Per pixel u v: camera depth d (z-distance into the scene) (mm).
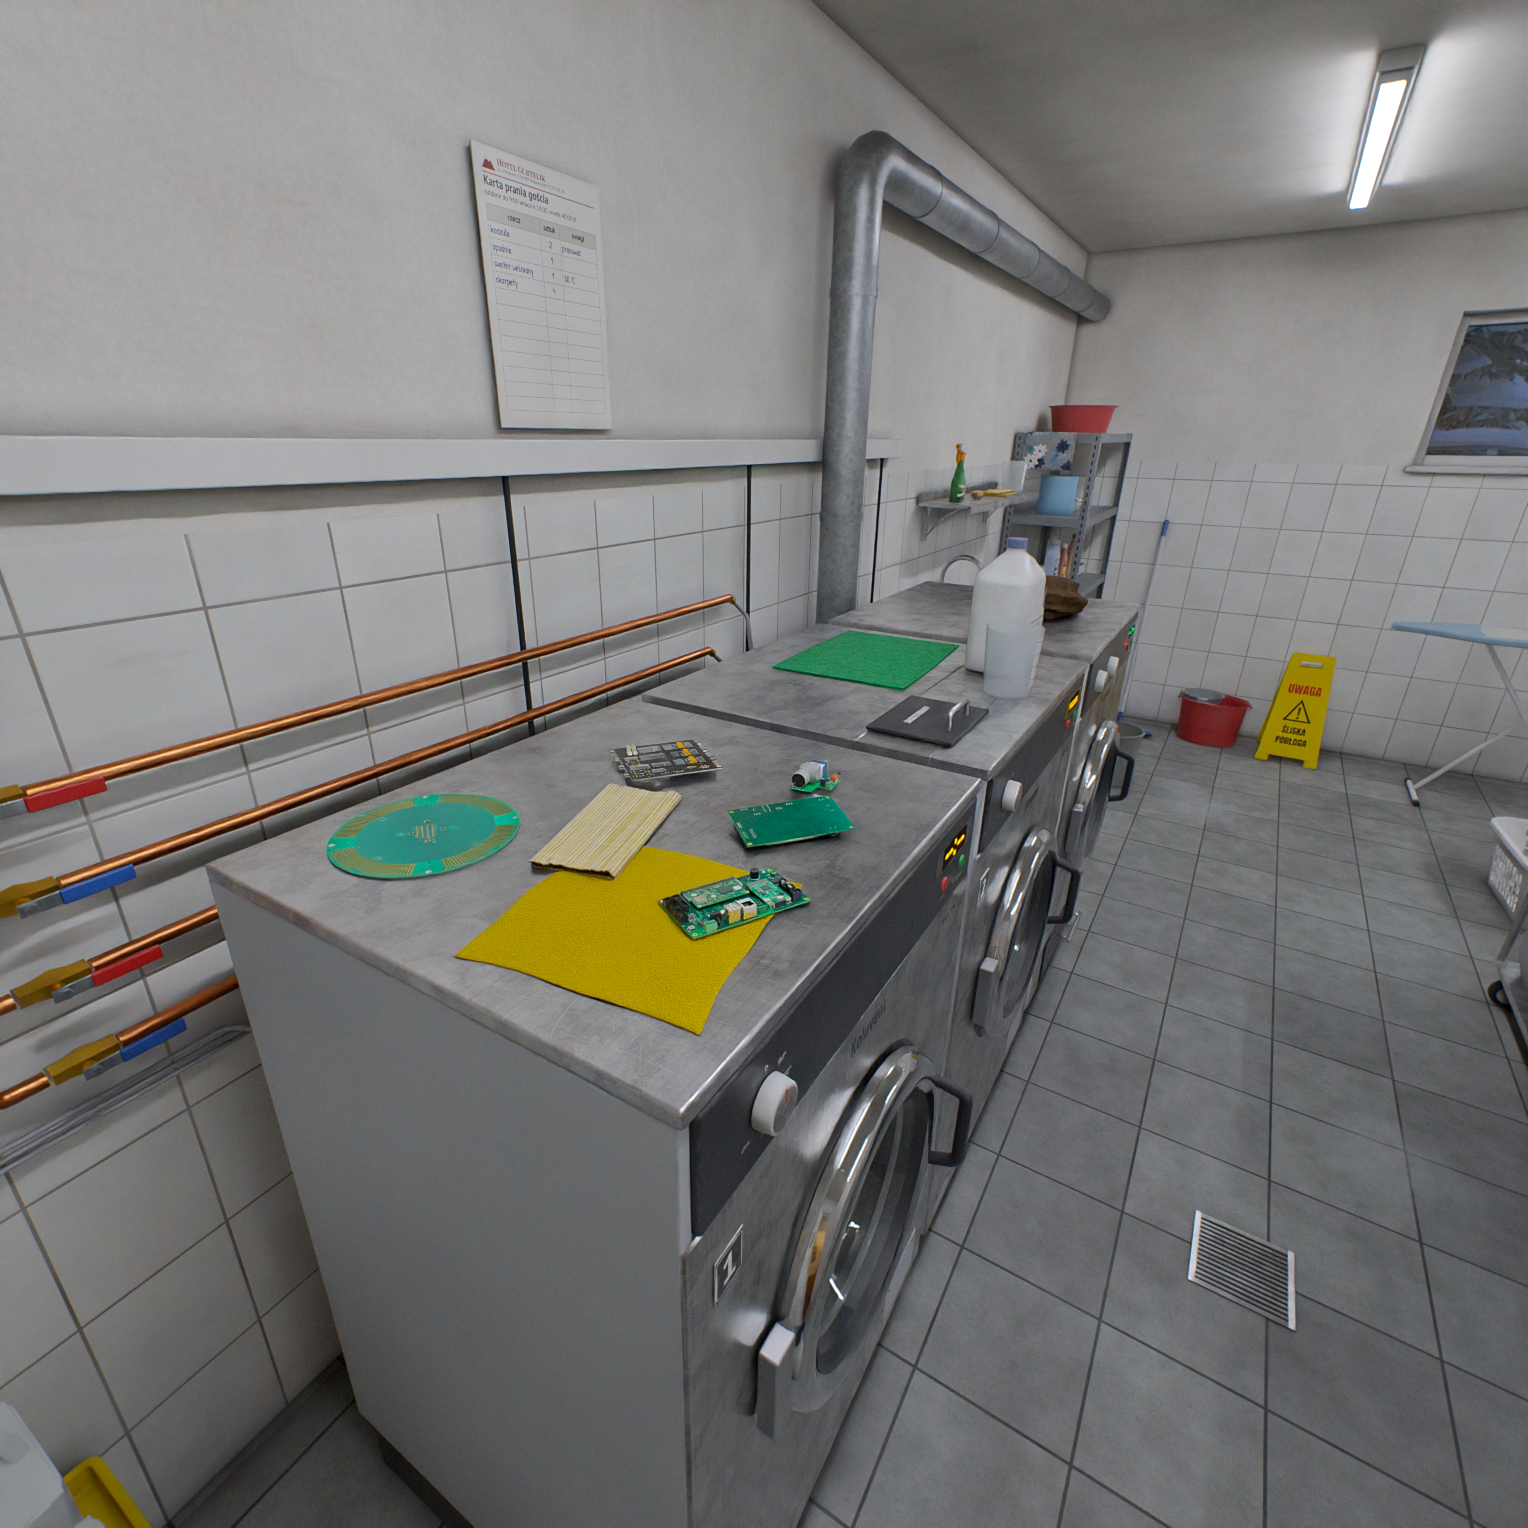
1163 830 3824
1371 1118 2235
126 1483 1312
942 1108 1588
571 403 1576
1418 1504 1444
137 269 981
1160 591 5026
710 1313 782
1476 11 2029
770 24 1867
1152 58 2259
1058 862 1932
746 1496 1013
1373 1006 2671
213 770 1175
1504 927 3119
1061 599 2340
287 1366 1527
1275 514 4596
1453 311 3975
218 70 1009
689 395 1901
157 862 1139
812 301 2270
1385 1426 1551
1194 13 2023
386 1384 1278
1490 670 4335
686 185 1744
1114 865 3505
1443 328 4011
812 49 2021
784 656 1929
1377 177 3053
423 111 1231
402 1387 1240
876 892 946
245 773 1214
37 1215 1114
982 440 3795
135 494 1025
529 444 1471
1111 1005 2646
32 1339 1145
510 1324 947
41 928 1042
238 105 1033
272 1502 1415
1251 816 3981
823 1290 945
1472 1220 1956
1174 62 2283
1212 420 4607
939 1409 1554
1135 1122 2201
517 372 1453
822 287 2299
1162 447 4775
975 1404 1563
